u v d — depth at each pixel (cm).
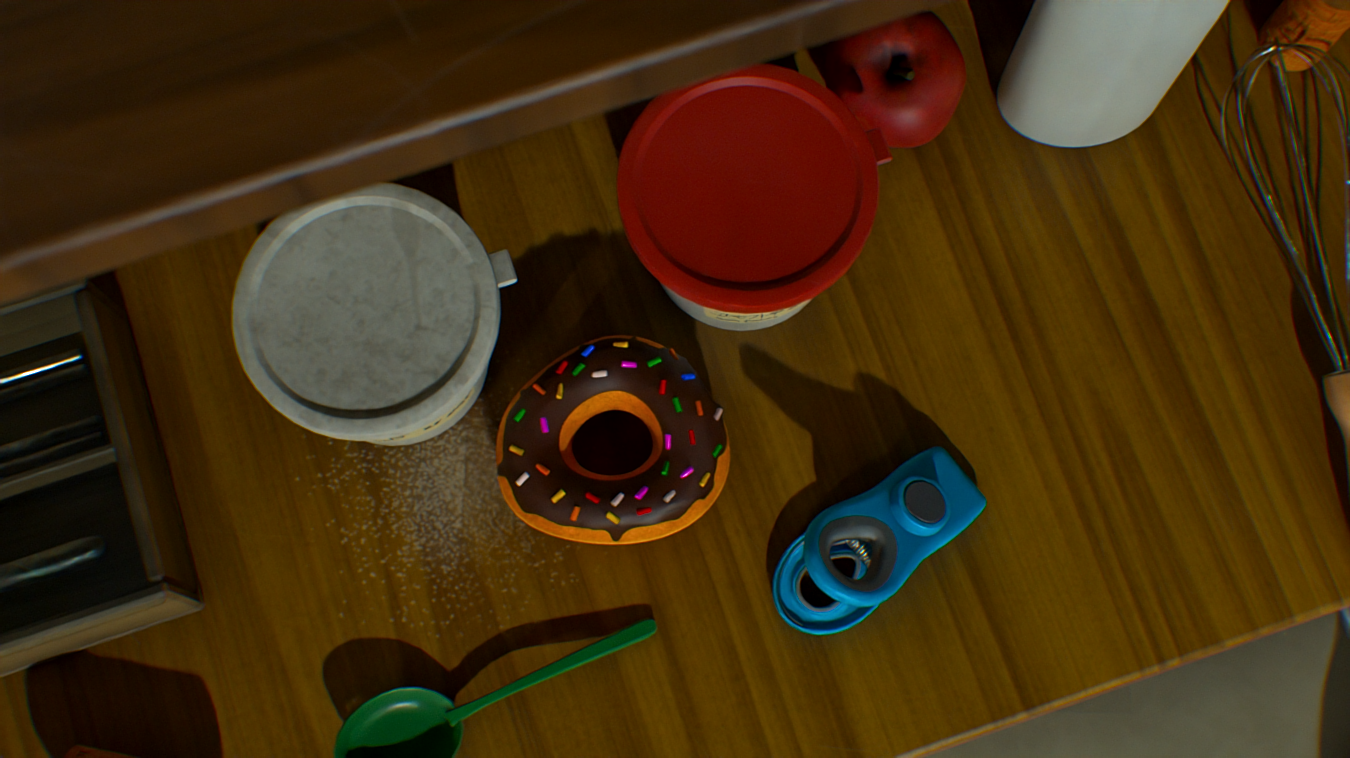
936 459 73.7
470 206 78.4
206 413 75.9
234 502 74.9
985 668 72.6
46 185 35.1
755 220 69.3
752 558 74.0
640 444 75.4
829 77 75.1
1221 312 76.7
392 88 35.6
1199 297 76.9
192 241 36.6
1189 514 74.3
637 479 71.5
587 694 72.5
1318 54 74.3
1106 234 77.7
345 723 70.4
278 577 74.0
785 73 70.7
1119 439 75.2
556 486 71.2
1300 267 74.2
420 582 73.9
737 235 69.2
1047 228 77.8
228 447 75.5
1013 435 75.3
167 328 77.0
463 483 75.0
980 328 76.6
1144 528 74.1
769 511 74.5
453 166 78.9
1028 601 73.4
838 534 69.6
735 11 35.9
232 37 35.9
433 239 69.2
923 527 70.7
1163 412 75.5
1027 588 73.5
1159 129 79.0
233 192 35.1
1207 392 75.7
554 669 71.7
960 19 80.6
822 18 36.5
